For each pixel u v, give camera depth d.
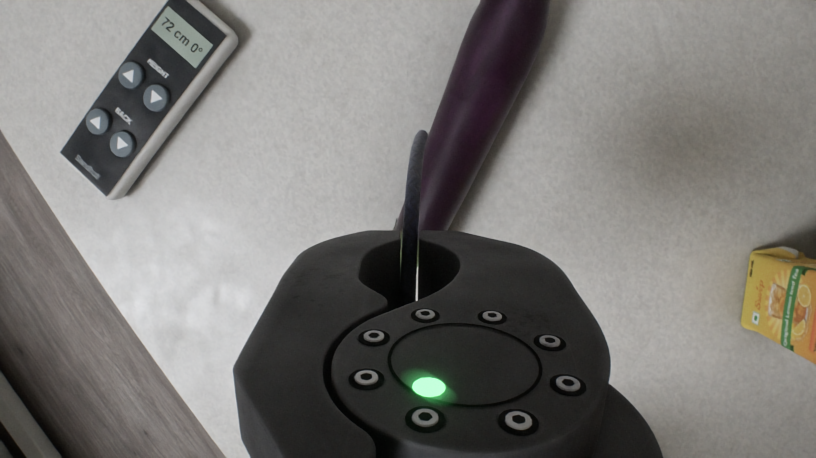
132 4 0.376
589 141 0.355
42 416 1.399
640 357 0.367
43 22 0.385
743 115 0.343
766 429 0.363
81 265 1.335
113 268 0.400
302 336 0.090
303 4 0.364
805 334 0.283
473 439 0.065
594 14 0.346
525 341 0.088
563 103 0.354
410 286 0.177
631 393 0.370
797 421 0.360
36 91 0.391
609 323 0.366
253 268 0.388
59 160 0.395
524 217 0.365
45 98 0.391
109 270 0.400
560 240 0.364
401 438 0.065
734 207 0.350
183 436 1.358
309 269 0.118
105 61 0.383
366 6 0.360
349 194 0.375
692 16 0.339
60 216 0.400
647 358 0.366
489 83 0.316
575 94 0.353
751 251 0.351
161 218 0.391
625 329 0.366
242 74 0.374
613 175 0.356
